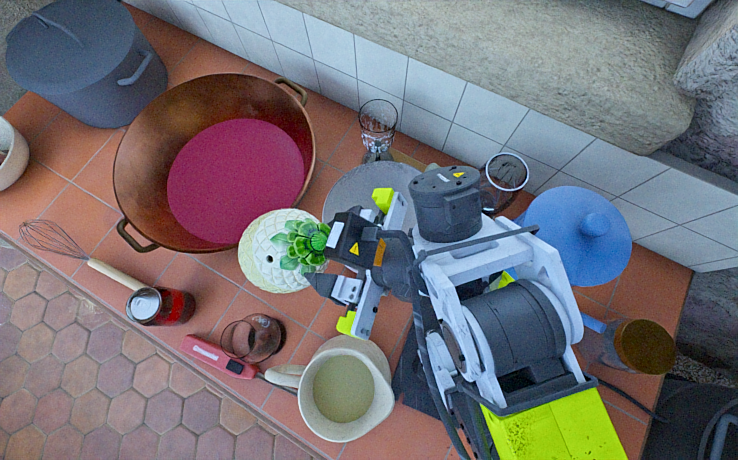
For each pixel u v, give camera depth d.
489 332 0.198
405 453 0.508
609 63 0.390
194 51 0.759
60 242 0.584
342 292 0.324
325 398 0.481
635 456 0.500
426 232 0.260
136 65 0.632
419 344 0.242
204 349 0.543
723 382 0.911
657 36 0.400
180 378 1.367
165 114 0.596
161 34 0.777
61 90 0.578
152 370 1.378
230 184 0.617
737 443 0.532
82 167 0.674
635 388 0.528
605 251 0.322
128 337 1.421
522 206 0.626
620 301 0.569
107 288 0.597
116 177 0.532
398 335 0.561
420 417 0.523
